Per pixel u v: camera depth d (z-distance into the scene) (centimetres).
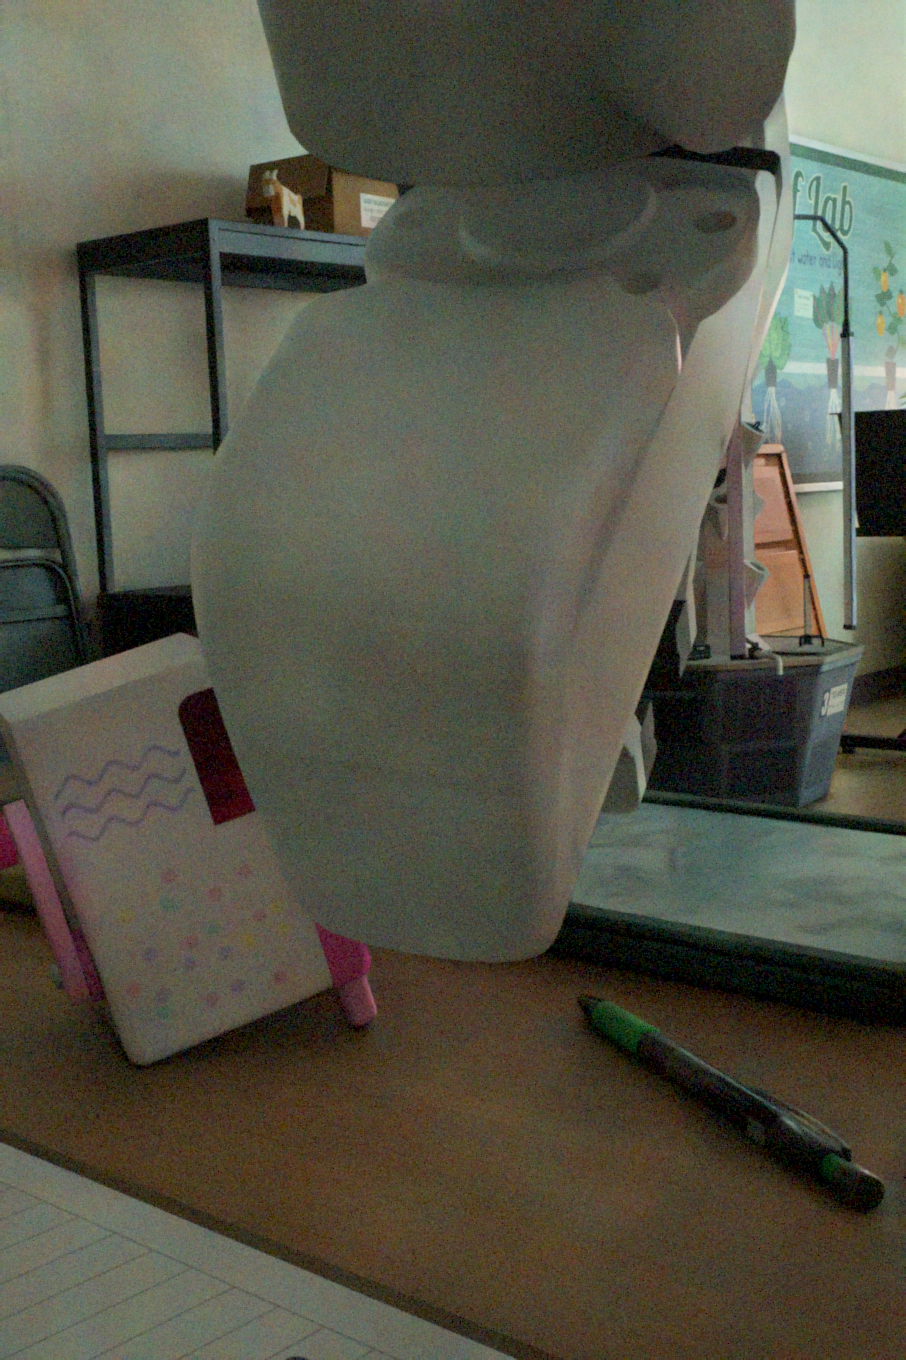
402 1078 42.9
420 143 21.7
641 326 22.1
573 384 21.4
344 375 22.4
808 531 598.4
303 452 21.3
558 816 21.9
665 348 22.1
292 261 369.4
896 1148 37.3
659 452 26.6
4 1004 50.5
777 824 65.0
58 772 42.6
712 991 49.0
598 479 20.3
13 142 334.7
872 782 476.7
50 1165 37.2
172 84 365.1
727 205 25.7
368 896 23.0
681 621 33.4
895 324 640.7
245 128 382.1
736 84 20.0
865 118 616.4
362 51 21.2
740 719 429.6
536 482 20.0
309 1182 36.8
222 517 21.0
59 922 42.4
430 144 21.7
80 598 338.3
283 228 331.9
